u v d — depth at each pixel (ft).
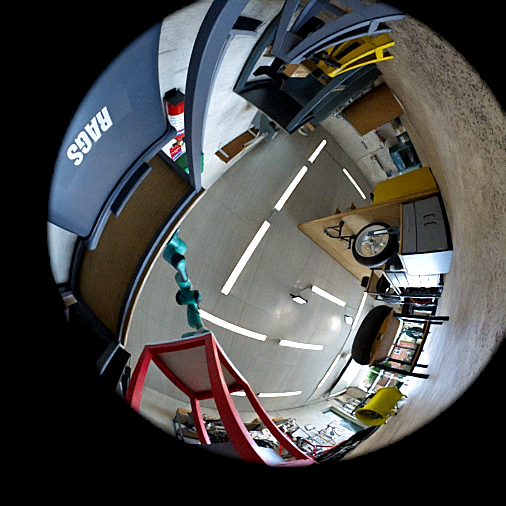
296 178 10.141
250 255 7.602
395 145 11.010
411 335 8.025
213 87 1.400
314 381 7.874
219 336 5.574
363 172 16.905
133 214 1.145
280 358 7.041
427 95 0.501
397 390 1.232
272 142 9.738
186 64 0.616
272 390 5.791
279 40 0.341
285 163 10.053
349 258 9.760
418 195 3.451
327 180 12.423
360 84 2.020
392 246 4.115
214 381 0.575
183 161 2.546
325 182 12.199
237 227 7.463
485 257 0.300
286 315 8.048
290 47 0.398
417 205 3.409
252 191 8.286
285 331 7.755
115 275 0.801
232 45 0.766
